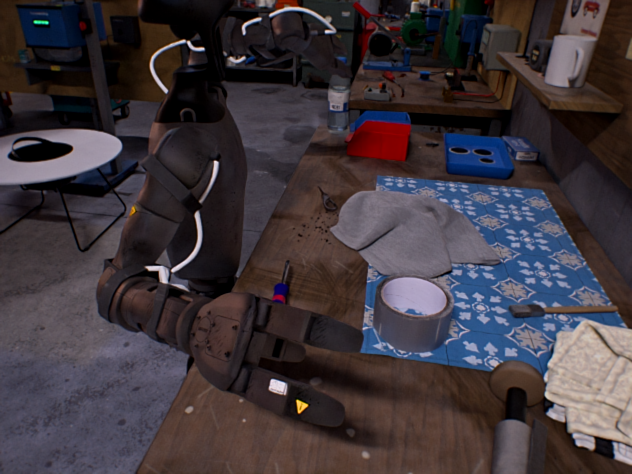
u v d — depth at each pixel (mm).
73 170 2269
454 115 1799
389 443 537
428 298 723
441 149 1416
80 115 4653
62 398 1646
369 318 725
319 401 365
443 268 827
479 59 1795
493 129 1807
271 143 4043
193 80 710
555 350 628
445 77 2230
